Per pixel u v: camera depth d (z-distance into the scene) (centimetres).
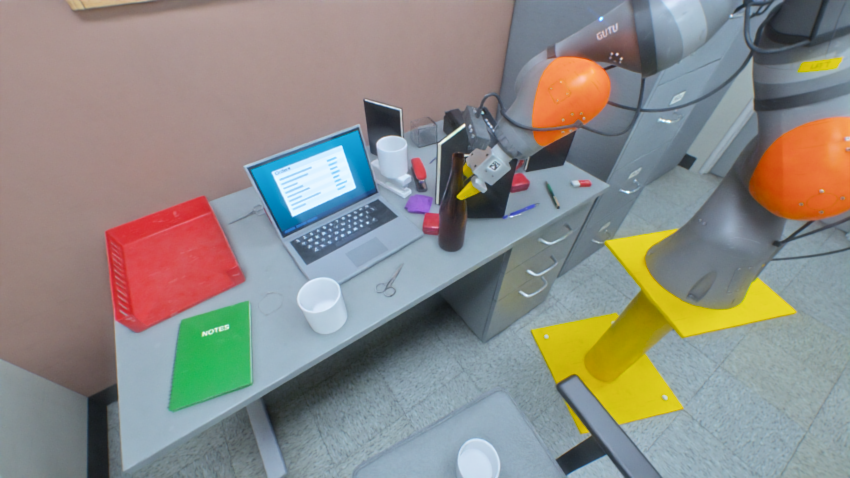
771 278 171.2
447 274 84.5
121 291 78.4
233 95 92.9
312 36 95.2
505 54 141.0
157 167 93.0
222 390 64.3
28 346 102.3
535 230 95.8
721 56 116.9
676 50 51.7
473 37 126.6
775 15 53.1
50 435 103.3
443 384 136.8
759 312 83.6
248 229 97.0
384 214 98.2
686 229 84.5
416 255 89.1
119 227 89.5
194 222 98.8
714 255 78.1
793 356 142.8
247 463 118.8
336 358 145.2
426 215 95.5
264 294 81.1
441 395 133.8
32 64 68.8
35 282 93.0
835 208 58.0
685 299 85.5
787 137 57.6
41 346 104.6
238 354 69.3
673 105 119.1
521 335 151.4
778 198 61.9
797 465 116.0
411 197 102.8
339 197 96.3
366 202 102.2
